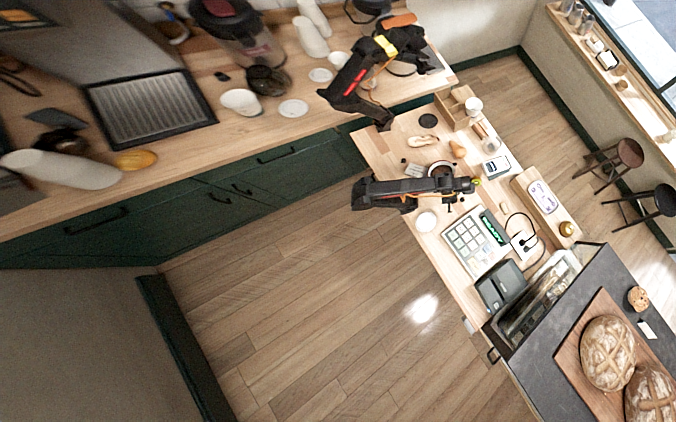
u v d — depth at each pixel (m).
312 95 1.204
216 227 1.332
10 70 0.788
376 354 1.546
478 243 1.197
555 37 2.536
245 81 1.034
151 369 1.080
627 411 0.758
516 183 1.350
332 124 1.200
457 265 1.164
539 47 2.768
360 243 1.731
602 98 2.462
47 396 0.802
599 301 0.894
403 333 1.634
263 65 1.049
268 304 1.450
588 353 0.760
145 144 0.917
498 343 0.867
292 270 1.545
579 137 2.939
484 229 1.224
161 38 0.981
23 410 0.749
